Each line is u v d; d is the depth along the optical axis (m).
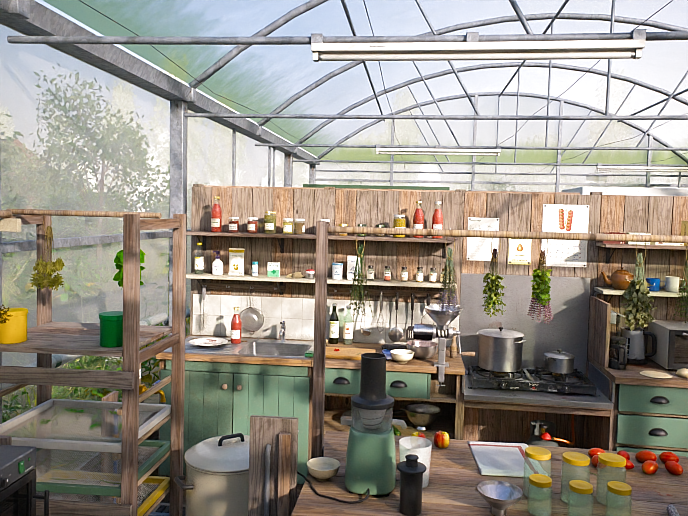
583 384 3.924
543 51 2.437
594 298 4.205
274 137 7.305
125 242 2.243
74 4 3.021
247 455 2.484
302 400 3.982
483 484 2.089
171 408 2.742
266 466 2.223
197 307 4.629
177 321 2.716
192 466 2.446
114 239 3.758
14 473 1.741
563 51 2.432
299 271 4.536
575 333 4.341
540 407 3.842
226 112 5.475
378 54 2.489
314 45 2.497
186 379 4.060
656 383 3.714
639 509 2.101
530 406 3.848
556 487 2.244
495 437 4.447
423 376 3.886
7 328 2.359
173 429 2.746
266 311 4.572
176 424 2.744
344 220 4.478
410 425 4.224
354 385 3.938
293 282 4.546
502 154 10.266
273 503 2.248
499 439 4.446
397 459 2.450
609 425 3.808
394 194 4.427
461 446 2.606
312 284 4.545
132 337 2.261
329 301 4.515
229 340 4.478
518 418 4.422
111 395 3.404
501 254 4.368
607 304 3.923
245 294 4.591
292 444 2.228
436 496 2.143
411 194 4.413
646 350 4.298
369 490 2.112
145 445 2.780
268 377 3.998
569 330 4.344
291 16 4.497
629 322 2.211
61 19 2.945
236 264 4.447
